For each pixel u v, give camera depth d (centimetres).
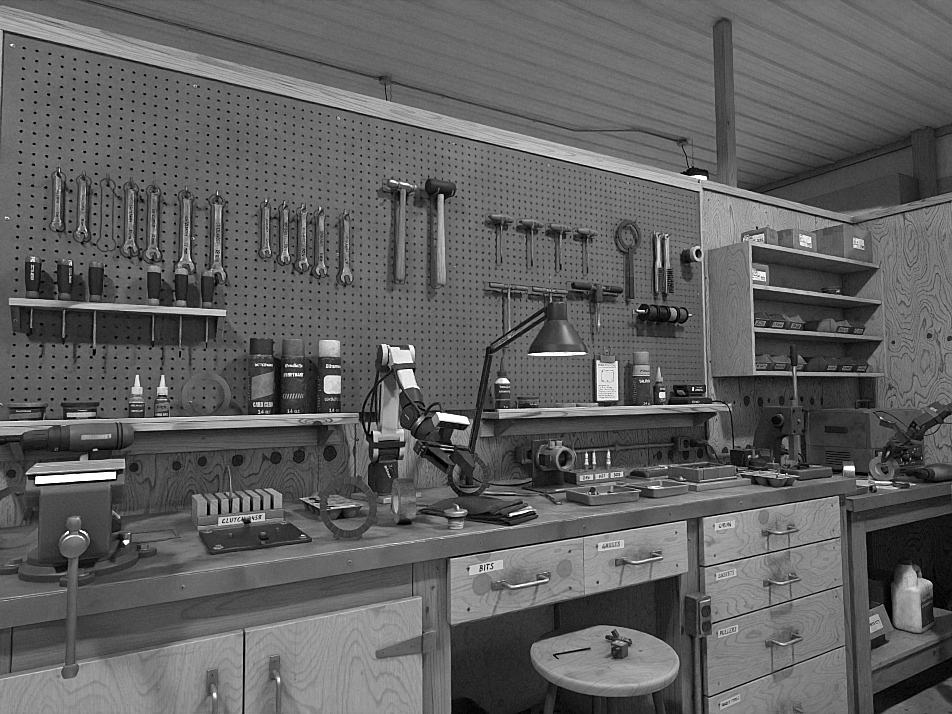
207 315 159.2
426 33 421.3
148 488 157.6
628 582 153.5
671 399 248.6
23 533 135.0
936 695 241.4
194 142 165.1
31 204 146.2
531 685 205.8
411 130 198.2
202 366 163.2
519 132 587.1
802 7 399.6
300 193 178.9
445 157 204.1
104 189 154.0
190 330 162.2
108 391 152.1
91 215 152.3
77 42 152.1
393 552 122.7
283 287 175.0
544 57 456.3
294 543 122.8
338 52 447.1
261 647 109.2
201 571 105.0
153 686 100.5
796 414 239.4
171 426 147.6
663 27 419.6
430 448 137.5
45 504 88.1
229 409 166.1
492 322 210.0
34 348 145.0
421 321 196.4
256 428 169.8
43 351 145.9
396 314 192.2
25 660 93.9
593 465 208.8
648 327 247.4
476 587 131.7
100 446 135.3
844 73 483.3
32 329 142.1
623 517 154.0
